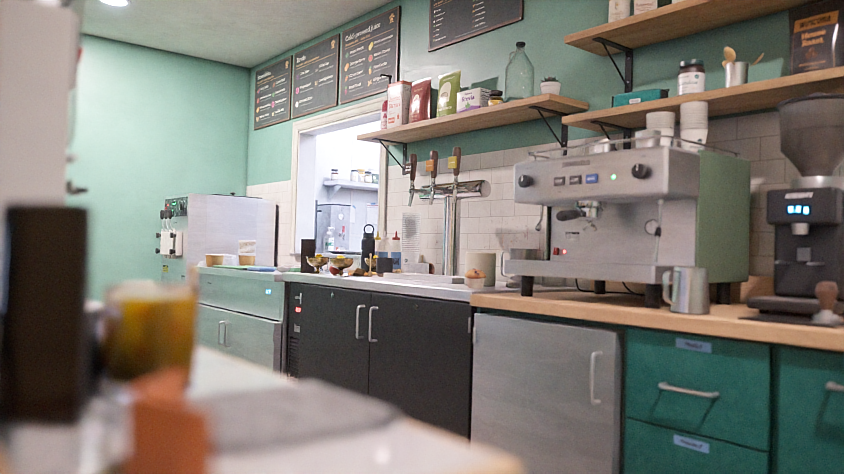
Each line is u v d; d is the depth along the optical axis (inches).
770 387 56.64
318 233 206.62
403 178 140.66
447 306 90.30
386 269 120.89
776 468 56.31
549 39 109.98
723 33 86.56
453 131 124.99
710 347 60.47
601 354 69.01
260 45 181.28
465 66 126.27
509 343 79.41
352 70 157.27
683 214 74.33
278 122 187.43
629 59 97.45
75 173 174.29
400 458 16.85
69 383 18.55
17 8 35.40
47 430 18.40
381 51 147.93
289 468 15.83
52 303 18.75
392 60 144.47
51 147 36.45
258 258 181.97
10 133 35.23
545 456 74.46
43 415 18.73
